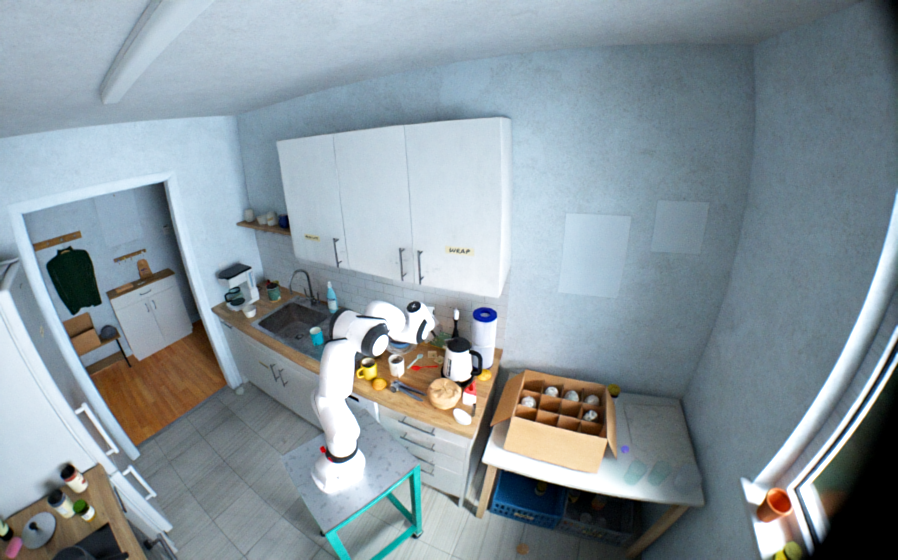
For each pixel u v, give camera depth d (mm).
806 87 402
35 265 1138
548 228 1278
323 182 1521
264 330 1903
